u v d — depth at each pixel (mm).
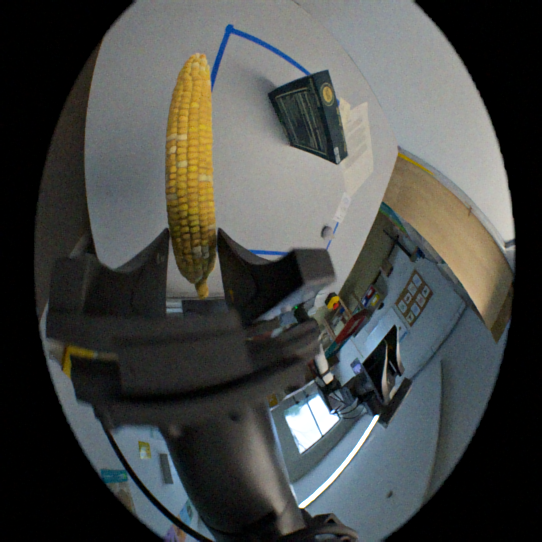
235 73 218
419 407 1254
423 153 374
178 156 82
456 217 441
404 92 211
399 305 3359
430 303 2420
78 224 300
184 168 88
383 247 3261
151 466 586
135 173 218
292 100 218
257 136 321
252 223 443
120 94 102
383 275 3960
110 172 172
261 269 64
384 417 181
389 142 497
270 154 359
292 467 2525
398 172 880
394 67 163
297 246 575
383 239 3011
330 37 204
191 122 79
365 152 476
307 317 671
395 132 453
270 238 501
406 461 565
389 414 179
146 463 529
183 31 105
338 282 906
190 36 121
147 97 152
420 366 2251
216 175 329
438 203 580
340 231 651
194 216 104
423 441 560
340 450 2546
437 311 2177
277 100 258
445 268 810
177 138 78
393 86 230
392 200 965
